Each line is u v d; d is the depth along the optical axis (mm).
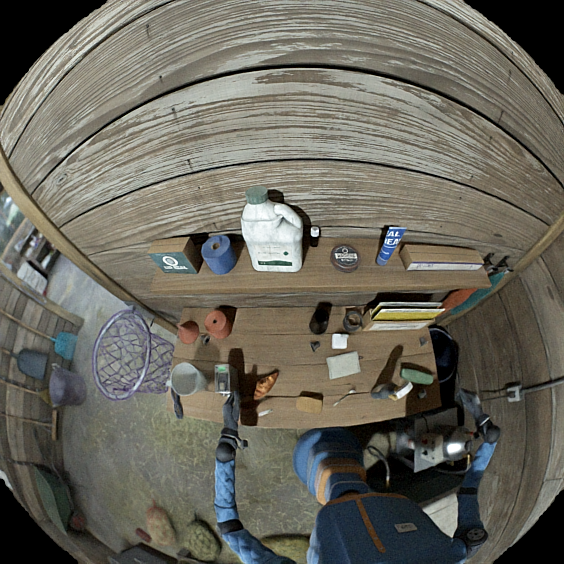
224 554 638
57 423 1010
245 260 517
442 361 1197
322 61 163
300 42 135
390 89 187
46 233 374
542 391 309
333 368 791
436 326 1291
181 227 500
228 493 387
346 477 660
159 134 259
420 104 194
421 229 481
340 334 851
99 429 1224
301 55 156
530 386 403
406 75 153
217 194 414
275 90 215
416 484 675
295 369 817
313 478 822
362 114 243
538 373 371
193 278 500
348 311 937
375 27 87
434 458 664
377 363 798
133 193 374
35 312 1102
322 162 347
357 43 123
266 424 701
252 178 381
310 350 855
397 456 1035
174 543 626
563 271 264
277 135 295
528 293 510
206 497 1009
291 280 477
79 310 2052
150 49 98
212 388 784
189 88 191
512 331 616
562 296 275
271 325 926
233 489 405
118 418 1331
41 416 812
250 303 945
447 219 428
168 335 1819
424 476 739
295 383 786
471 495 223
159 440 1268
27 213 258
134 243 539
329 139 298
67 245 461
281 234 372
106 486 849
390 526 229
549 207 221
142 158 296
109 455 1084
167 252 425
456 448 602
